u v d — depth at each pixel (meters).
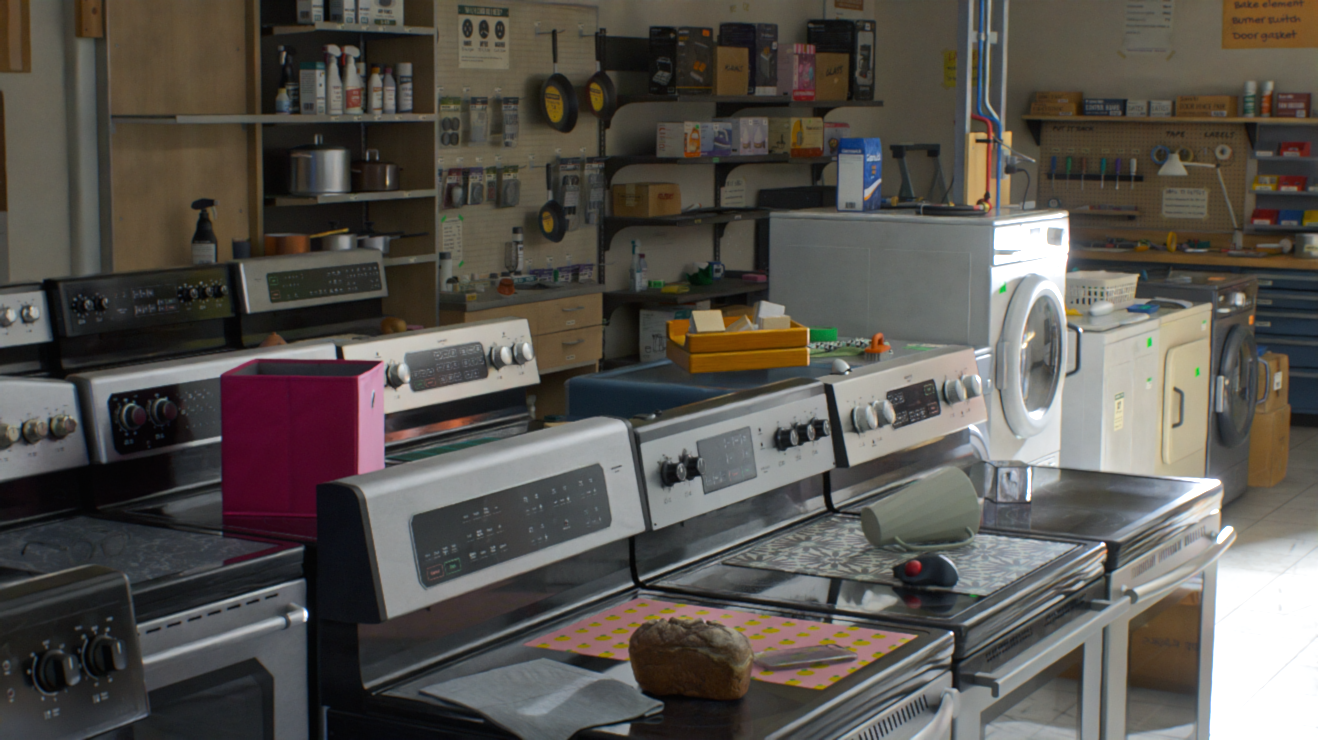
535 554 3.331
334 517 2.999
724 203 11.801
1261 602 7.588
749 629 3.386
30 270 7.397
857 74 12.220
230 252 8.130
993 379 6.758
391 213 8.851
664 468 3.712
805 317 7.011
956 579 3.683
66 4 7.442
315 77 8.099
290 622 3.879
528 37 9.947
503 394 5.503
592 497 3.493
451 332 5.280
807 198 11.925
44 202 7.432
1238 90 12.313
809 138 11.713
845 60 12.071
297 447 4.249
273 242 8.060
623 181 10.840
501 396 5.495
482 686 3.037
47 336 6.423
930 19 13.173
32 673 2.370
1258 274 11.635
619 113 10.759
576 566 3.513
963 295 6.733
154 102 7.718
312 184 8.220
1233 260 11.683
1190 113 12.238
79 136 7.489
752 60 11.111
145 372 4.398
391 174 8.567
